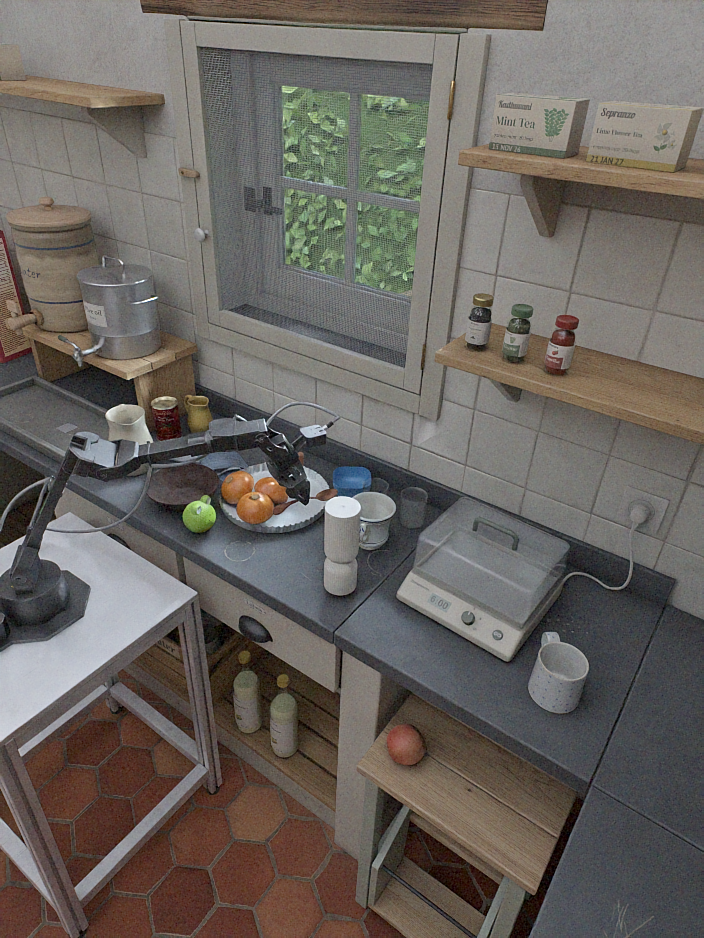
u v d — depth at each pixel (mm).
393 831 1546
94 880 1566
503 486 1515
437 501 1628
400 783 1307
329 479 1728
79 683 1262
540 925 880
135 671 2174
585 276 1200
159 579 1499
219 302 1784
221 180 1598
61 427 1871
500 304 1321
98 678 1303
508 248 1261
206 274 1758
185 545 1486
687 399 1089
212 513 1500
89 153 1842
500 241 1264
